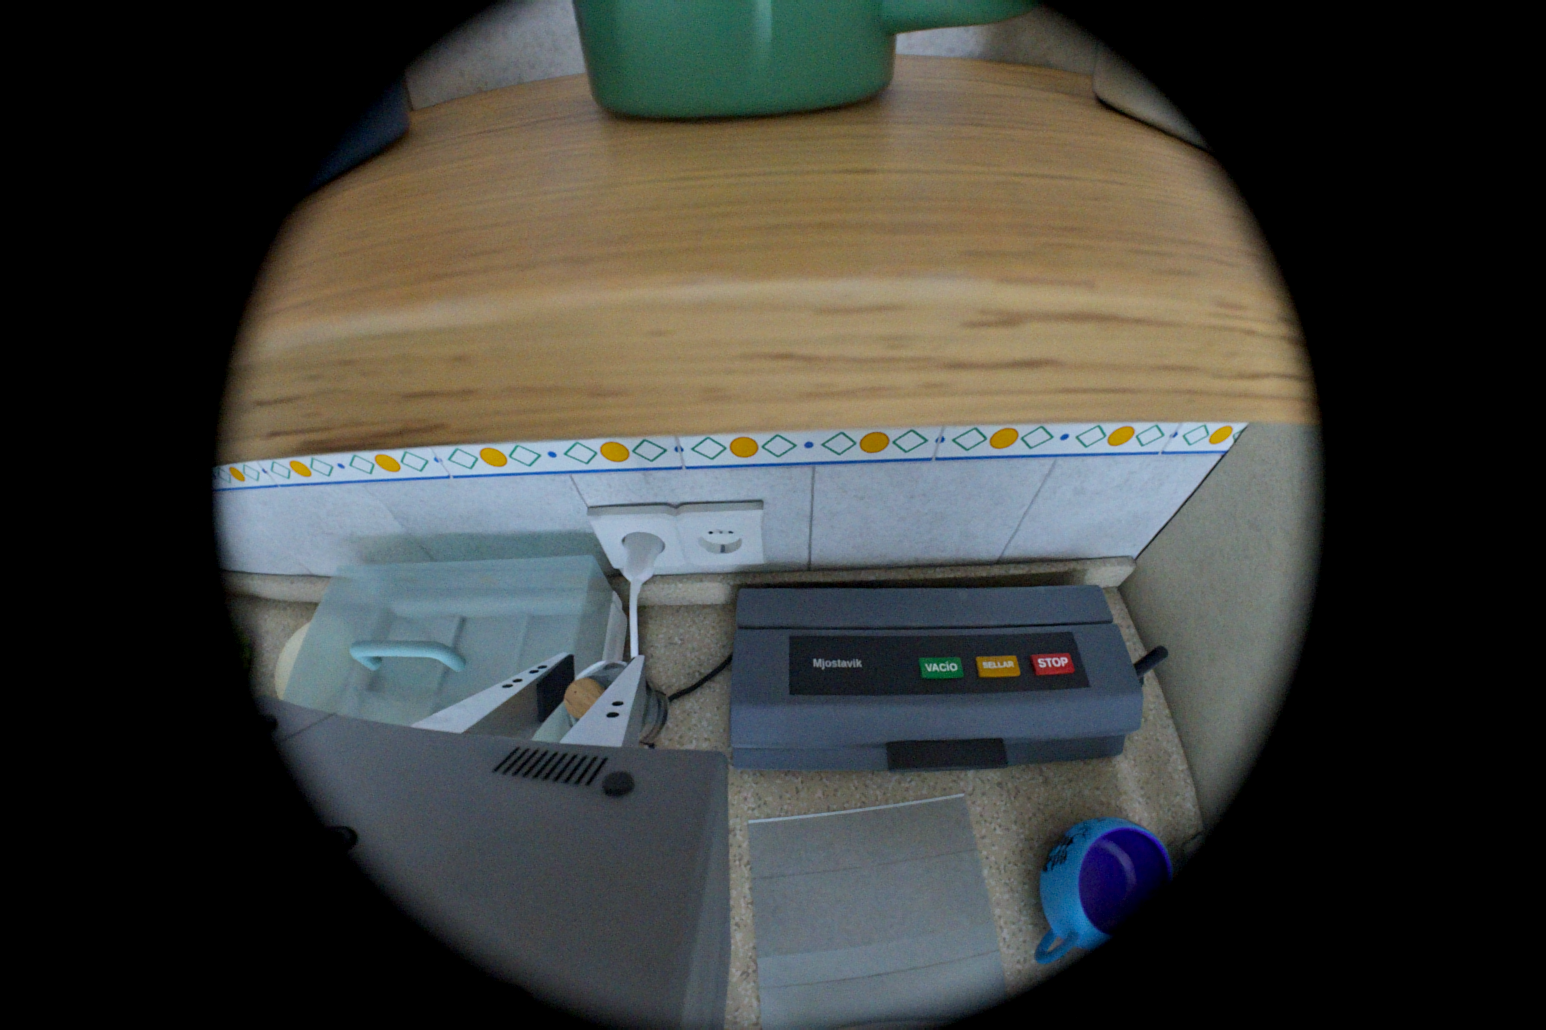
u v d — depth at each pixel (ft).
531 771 0.303
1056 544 1.566
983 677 1.307
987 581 1.641
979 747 1.241
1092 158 0.251
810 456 1.232
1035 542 1.553
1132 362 0.176
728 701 1.520
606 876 0.220
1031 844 1.212
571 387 0.184
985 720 1.260
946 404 0.193
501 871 0.215
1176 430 1.175
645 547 1.411
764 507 1.395
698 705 1.515
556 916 0.192
